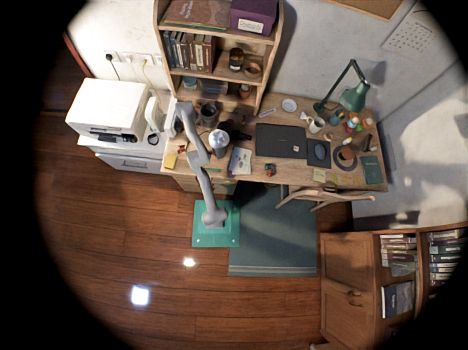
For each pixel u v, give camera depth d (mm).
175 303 1431
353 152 1213
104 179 1664
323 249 1653
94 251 1451
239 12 682
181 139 1128
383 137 1556
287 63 1126
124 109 1085
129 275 1442
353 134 1344
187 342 1338
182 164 1079
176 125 1064
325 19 857
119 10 822
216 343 1370
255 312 1500
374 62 1058
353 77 1185
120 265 1455
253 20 711
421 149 1194
